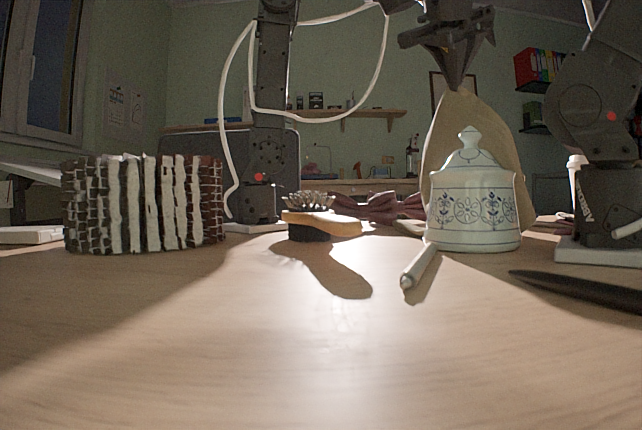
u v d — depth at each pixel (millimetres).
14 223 891
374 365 99
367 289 185
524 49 2779
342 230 244
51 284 187
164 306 157
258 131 501
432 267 231
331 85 3018
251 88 480
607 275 169
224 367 99
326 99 3026
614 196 191
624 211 187
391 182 2446
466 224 274
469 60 368
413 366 96
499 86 3028
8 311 131
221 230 390
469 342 108
